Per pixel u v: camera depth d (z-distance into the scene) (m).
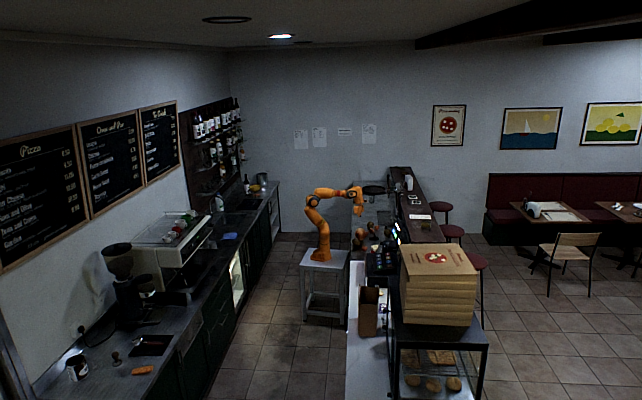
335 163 5.891
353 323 2.731
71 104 2.497
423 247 2.093
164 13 1.653
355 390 2.173
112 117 2.770
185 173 4.179
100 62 2.779
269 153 5.936
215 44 4.387
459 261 1.936
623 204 5.020
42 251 2.266
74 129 2.397
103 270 2.817
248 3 1.481
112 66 2.916
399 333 1.878
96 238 2.742
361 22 2.441
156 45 3.463
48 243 2.275
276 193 6.113
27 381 2.148
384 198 5.130
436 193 5.904
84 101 2.617
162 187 3.683
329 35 3.624
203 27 2.346
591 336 3.778
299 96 5.587
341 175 5.949
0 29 1.947
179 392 2.730
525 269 5.000
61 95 2.411
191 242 3.118
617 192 5.540
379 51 5.267
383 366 2.336
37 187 2.163
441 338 1.832
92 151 2.603
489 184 5.701
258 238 4.935
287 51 5.382
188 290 3.029
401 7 1.773
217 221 4.625
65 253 2.447
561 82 5.179
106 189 2.801
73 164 2.433
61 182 2.344
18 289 2.105
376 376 2.264
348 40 4.726
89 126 2.547
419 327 1.914
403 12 1.973
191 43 3.975
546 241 5.552
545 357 3.540
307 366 3.554
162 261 2.946
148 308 2.802
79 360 2.367
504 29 1.994
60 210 2.359
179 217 3.494
